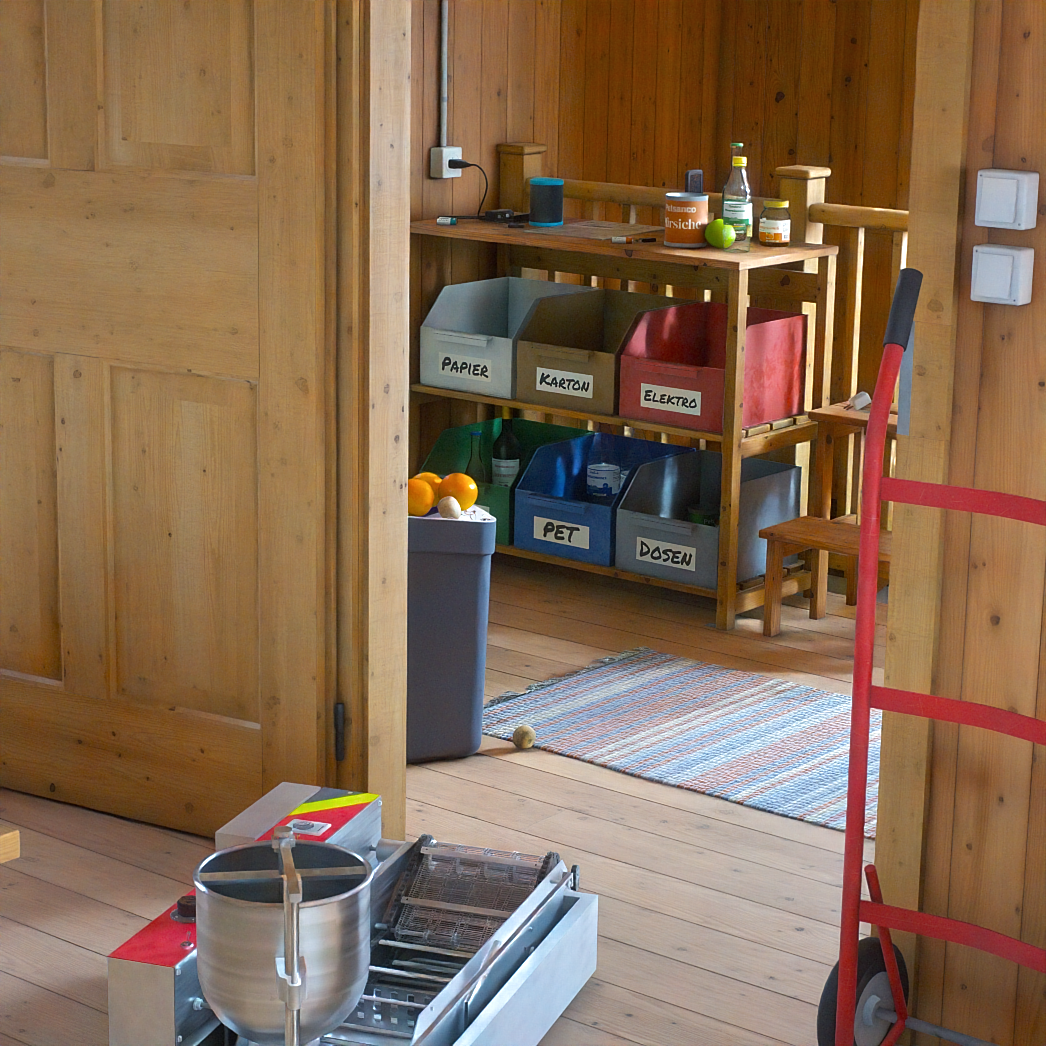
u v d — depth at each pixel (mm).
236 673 4282
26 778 4582
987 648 3440
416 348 6250
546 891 3709
